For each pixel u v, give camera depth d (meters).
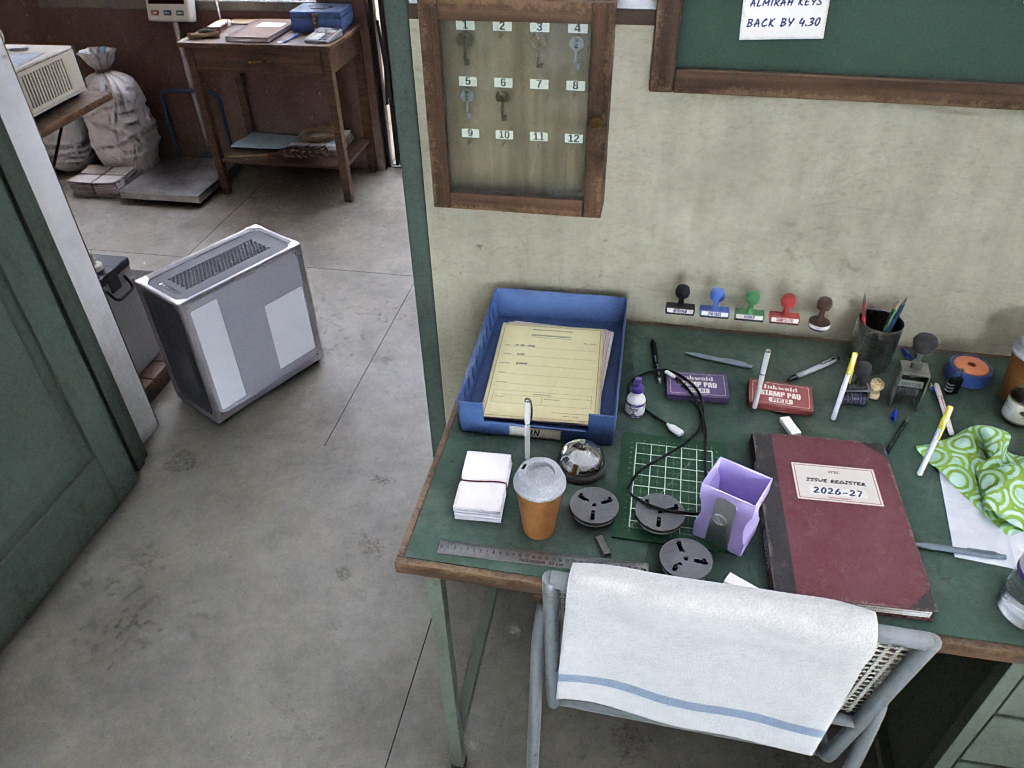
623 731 1.680
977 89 1.182
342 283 3.209
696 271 1.508
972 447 1.254
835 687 0.919
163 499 2.257
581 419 1.330
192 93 4.003
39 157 1.900
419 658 1.831
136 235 3.598
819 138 1.303
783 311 1.438
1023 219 1.319
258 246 2.486
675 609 0.890
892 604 1.016
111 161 4.090
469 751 1.652
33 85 1.982
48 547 1.967
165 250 3.473
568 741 1.665
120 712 1.735
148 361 2.627
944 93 1.195
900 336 1.398
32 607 1.935
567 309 1.576
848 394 1.357
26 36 4.042
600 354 1.479
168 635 1.893
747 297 1.429
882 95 1.215
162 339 2.432
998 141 1.248
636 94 1.316
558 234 1.516
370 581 2.011
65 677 1.806
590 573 0.921
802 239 1.423
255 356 2.517
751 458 1.270
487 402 1.372
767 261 1.465
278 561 2.069
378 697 1.755
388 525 2.162
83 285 2.104
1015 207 1.309
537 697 1.218
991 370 1.400
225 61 3.481
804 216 1.395
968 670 1.226
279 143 3.914
